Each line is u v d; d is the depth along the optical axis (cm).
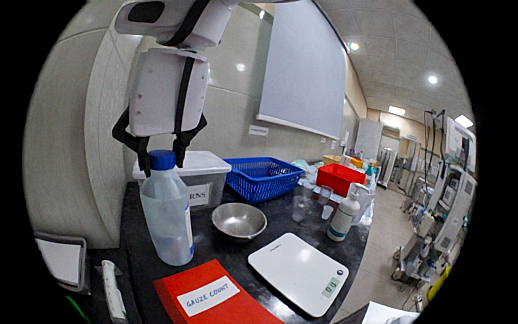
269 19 63.6
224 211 40.7
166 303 12.3
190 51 10.2
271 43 65.9
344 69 150.0
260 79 77.5
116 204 27.3
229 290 18.7
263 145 96.1
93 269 8.7
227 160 66.3
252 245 33.2
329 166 99.4
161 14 5.5
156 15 5.3
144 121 12.3
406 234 116.9
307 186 79.4
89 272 7.0
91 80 9.5
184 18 7.0
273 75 75.1
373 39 93.4
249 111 80.3
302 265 25.6
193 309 13.0
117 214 26.2
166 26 6.8
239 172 51.5
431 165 197.6
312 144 143.3
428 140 209.2
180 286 16.9
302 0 64.4
